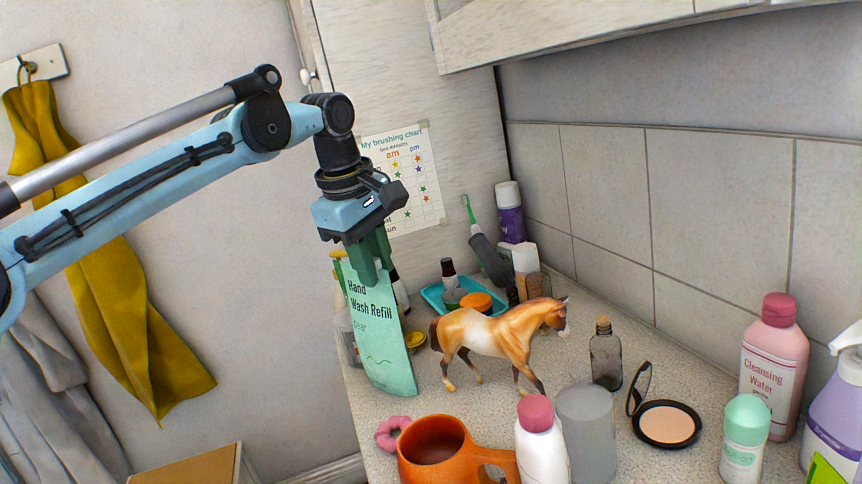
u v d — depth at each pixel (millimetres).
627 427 508
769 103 408
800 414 451
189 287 1252
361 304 646
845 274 371
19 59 918
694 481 420
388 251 594
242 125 389
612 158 654
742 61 421
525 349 533
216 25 1107
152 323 1169
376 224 553
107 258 1031
